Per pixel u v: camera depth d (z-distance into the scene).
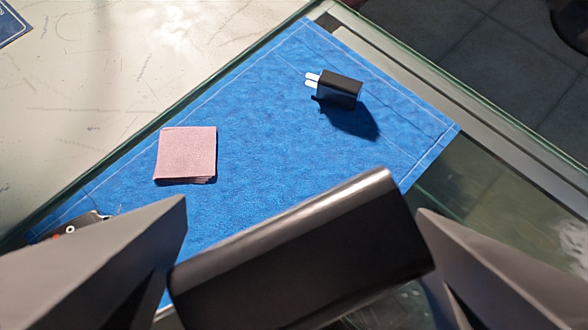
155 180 0.428
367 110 0.469
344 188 0.079
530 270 0.066
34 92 0.478
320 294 0.075
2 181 0.429
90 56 0.502
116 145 0.449
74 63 0.497
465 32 1.800
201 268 0.076
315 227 0.076
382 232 0.076
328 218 0.076
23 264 0.056
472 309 0.072
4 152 0.444
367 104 0.472
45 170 0.435
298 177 0.432
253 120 0.461
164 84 0.485
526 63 1.731
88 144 0.449
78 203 0.416
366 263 0.075
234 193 0.423
